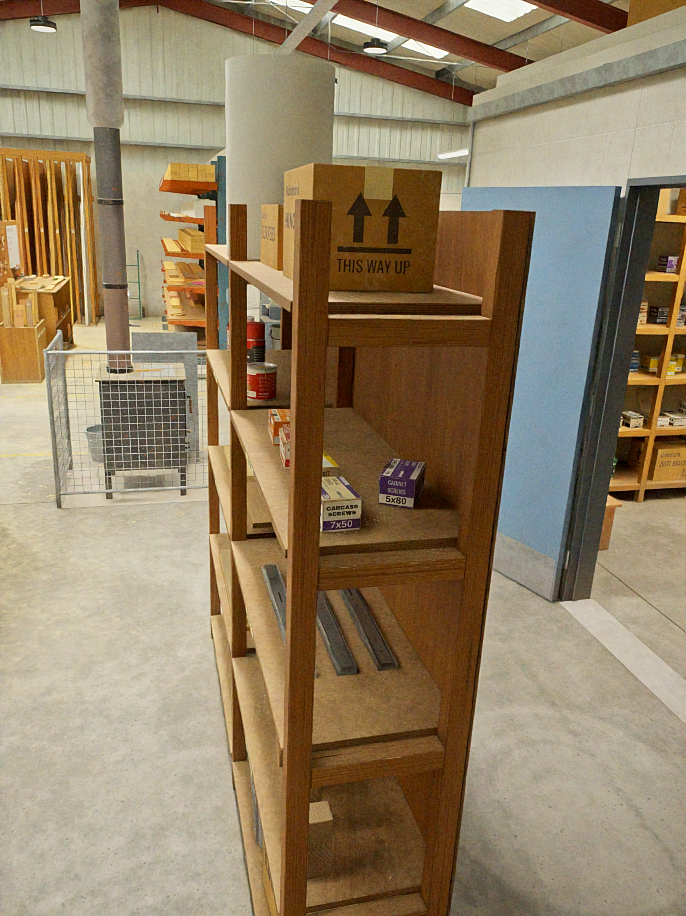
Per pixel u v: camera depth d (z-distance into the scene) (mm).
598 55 3258
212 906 2007
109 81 4126
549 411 3534
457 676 1295
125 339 4640
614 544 4432
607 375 3349
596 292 3217
